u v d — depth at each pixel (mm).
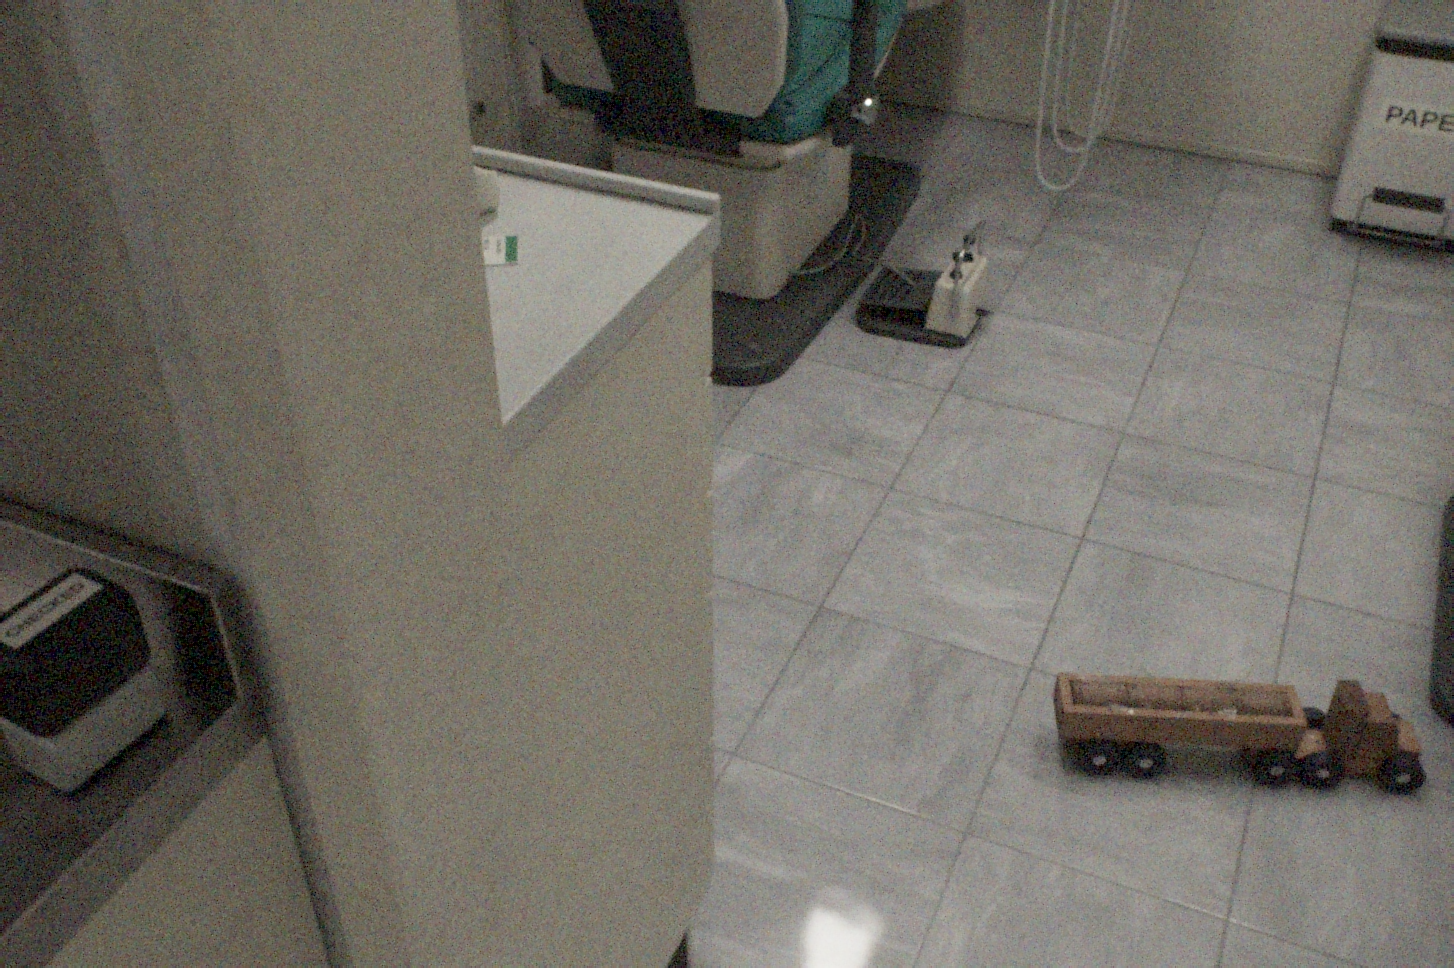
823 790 1759
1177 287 2770
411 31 506
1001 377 2510
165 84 442
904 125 3389
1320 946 1583
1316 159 3169
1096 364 2545
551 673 1003
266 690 628
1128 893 1639
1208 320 2670
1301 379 2509
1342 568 2100
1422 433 2378
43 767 559
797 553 2122
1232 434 2373
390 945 695
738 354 2482
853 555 2119
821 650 1957
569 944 1170
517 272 989
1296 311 2698
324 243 491
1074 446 2344
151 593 588
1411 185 2818
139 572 583
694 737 1341
